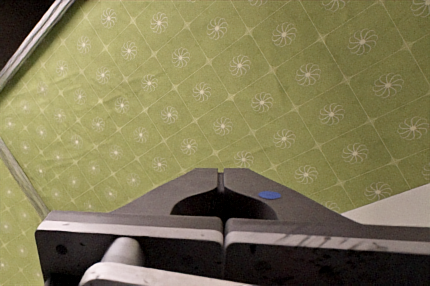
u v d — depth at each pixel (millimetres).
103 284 68
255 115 872
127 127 1064
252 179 127
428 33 667
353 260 68
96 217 90
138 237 81
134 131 1057
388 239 68
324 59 761
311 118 815
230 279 79
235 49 840
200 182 129
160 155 1044
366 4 695
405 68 701
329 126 803
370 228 72
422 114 715
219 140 940
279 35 786
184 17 870
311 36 758
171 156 1027
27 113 1242
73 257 90
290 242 71
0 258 1194
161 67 944
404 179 770
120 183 1154
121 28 959
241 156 927
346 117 780
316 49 762
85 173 1212
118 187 1164
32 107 1221
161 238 79
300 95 808
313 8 738
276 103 839
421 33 672
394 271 67
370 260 67
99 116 1099
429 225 630
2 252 1207
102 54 1016
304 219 97
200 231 79
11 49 2329
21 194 1356
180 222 83
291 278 74
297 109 822
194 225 81
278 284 75
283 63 802
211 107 918
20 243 1268
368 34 710
